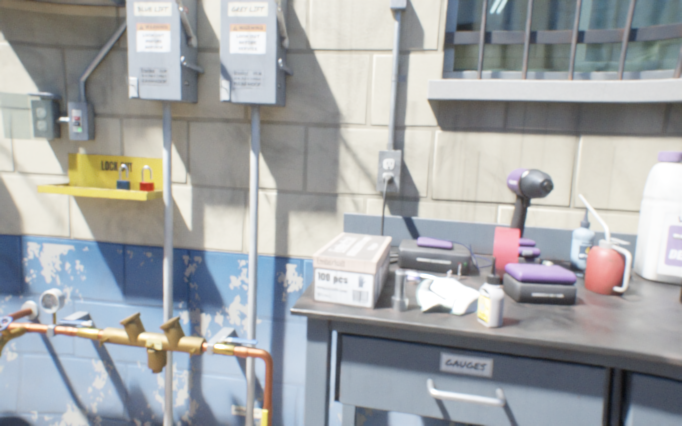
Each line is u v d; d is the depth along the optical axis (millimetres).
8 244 1570
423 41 1255
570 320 786
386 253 923
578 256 1141
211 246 1441
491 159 1258
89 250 1521
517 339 706
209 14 1355
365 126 1311
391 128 1274
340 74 1306
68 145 1489
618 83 1155
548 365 731
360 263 780
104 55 1414
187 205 1440
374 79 1290
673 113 1171
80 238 1523
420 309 798
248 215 1407
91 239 1517
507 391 748
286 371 1445
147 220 1471
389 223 1310
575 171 1226
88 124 1434
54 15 1443
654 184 1074
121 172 1462
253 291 1371
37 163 1516
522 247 1096
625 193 1208
